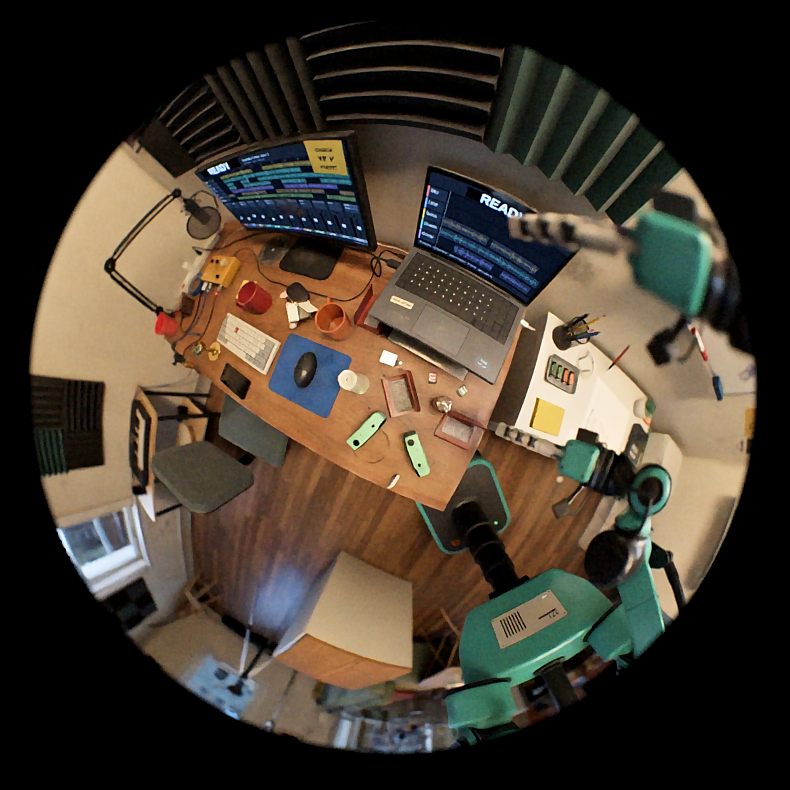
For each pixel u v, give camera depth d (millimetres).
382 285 592
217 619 1174
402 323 441
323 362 584
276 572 1281
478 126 145
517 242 303
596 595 181
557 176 162
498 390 554
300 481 1318
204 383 1343
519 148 154
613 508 972
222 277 584
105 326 383
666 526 391
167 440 1055
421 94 110
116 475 537
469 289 436
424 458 496
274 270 622
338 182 265
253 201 350
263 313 612
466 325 432
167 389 984
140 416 610
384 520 1269
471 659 200
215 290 640
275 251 627
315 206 349
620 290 287
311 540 1286
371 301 585
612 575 92
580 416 507
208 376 615
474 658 199
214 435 1384
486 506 1006
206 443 744
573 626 143
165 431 1025
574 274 360
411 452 499
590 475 185
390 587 1091
